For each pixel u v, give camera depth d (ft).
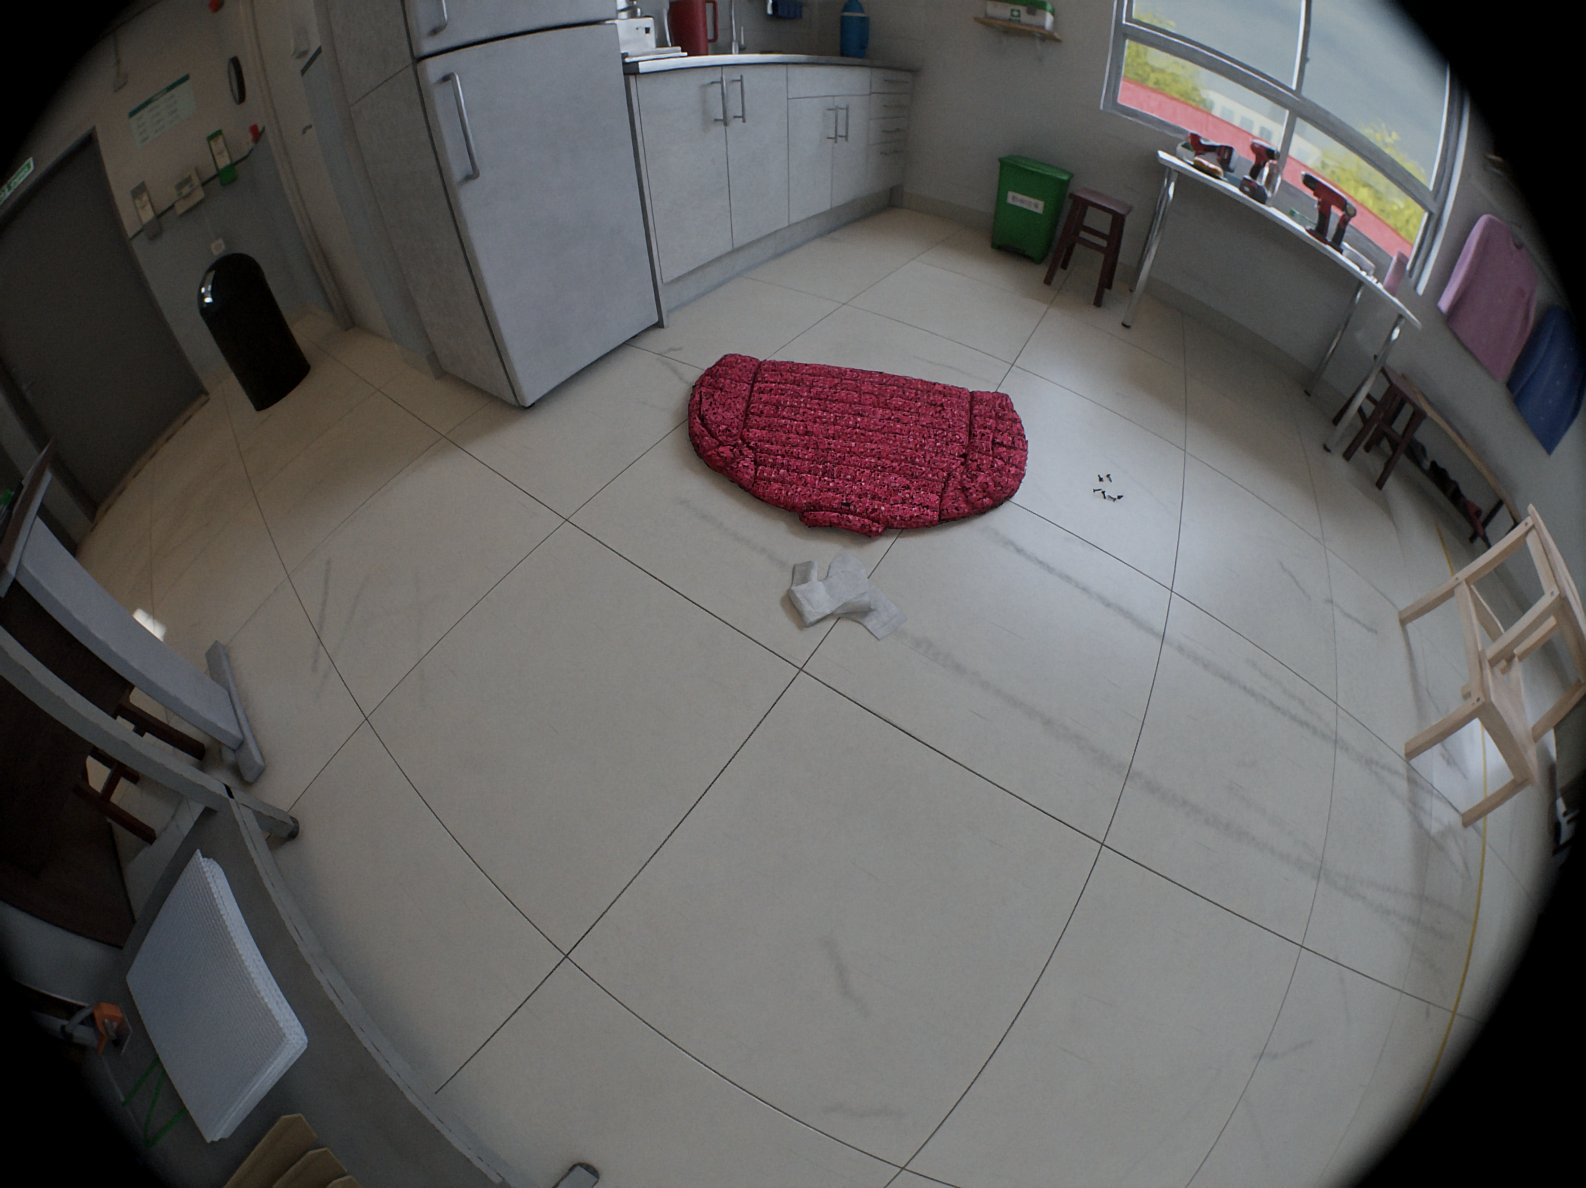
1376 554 3.196
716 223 4.912
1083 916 1.999
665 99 3.450
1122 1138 1.144
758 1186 1.293
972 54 5.094
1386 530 3.397
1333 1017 1.041
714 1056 1.747
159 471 5.002
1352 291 3.564
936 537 3.441
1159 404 4.444
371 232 3.518
